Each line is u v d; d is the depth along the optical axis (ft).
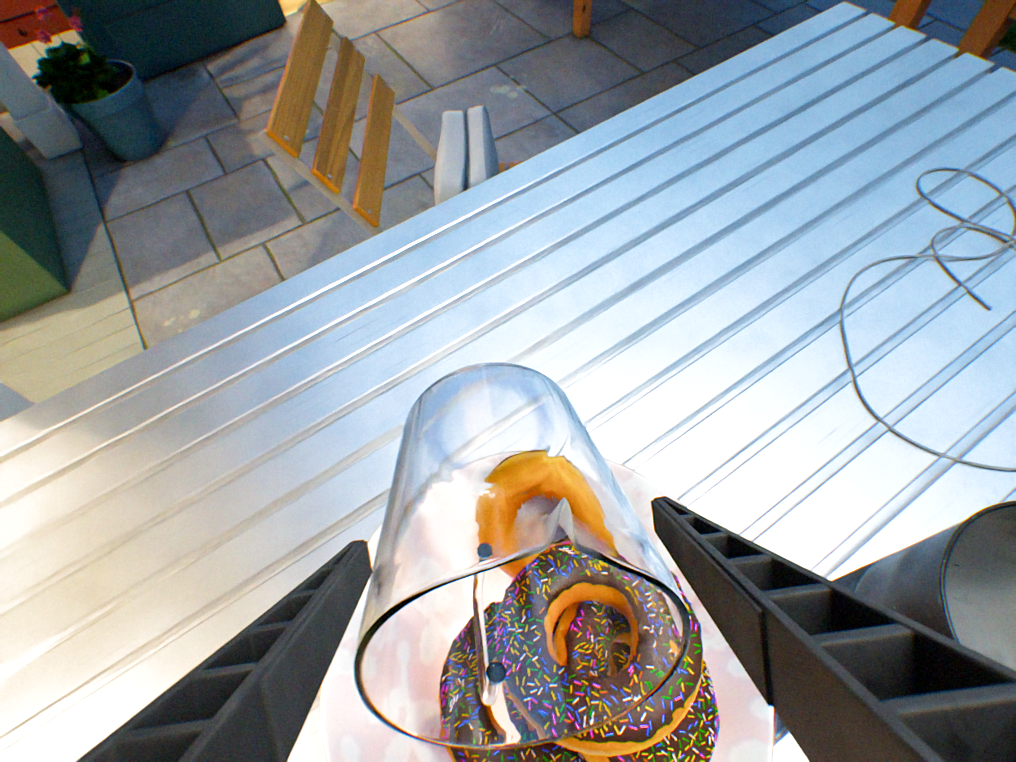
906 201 1.929
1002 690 0.212
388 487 1.485
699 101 2.361
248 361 1.744
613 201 2.028
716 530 0.423
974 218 1.918
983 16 4.048
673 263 1.878
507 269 1.886
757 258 1.865
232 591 1.374
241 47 8.598
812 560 1.314
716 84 2.378
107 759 0.260
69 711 1.247
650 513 1.241
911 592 0.735
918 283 1.734
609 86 7.378
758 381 1.584
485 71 7.772
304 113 2.917
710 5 8.340
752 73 2.440
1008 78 2.264
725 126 2.220
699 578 0.400
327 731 1.052
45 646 1.350
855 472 1.422
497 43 8.157
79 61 6.118
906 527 1.341
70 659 1.306
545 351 1.689
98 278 6.054
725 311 1.725
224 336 1.805
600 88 7.367
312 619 0.378
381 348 1.737
